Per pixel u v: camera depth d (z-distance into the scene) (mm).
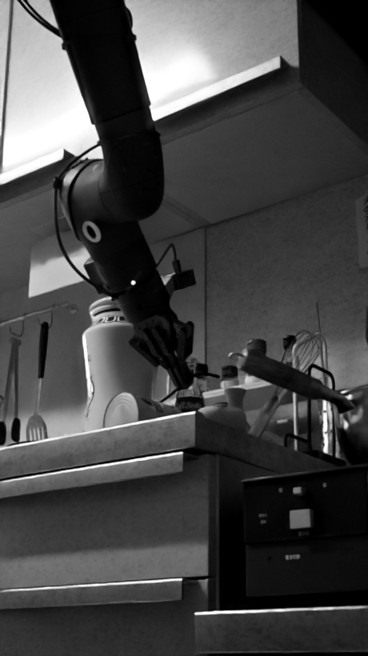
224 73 1744
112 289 1404
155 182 1262
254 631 1082
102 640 1251
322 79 1704
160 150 1267
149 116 1250
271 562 1131
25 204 2057
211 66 1769
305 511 1106
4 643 1359
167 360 1464
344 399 1227
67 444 1336
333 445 1553
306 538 1108
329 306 1895
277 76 1664
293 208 2009
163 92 1832
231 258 2079
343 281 1889
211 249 2121
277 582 1119
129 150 1232
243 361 1173
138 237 1388
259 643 1075
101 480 1275
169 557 1218
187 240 2169
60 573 1326
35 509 1386
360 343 1832
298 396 1819
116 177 1246
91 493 1326
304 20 1686
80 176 1338
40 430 2203
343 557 1076
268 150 1838
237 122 1746
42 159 1951
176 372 1456
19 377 2405
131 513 1274
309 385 1205
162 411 1420
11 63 2172
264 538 1140
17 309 2475
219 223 2125
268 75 1678
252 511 1159
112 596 1215
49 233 2180
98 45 1202
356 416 1224
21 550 1383
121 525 1279
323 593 1082
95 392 1552
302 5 1696
